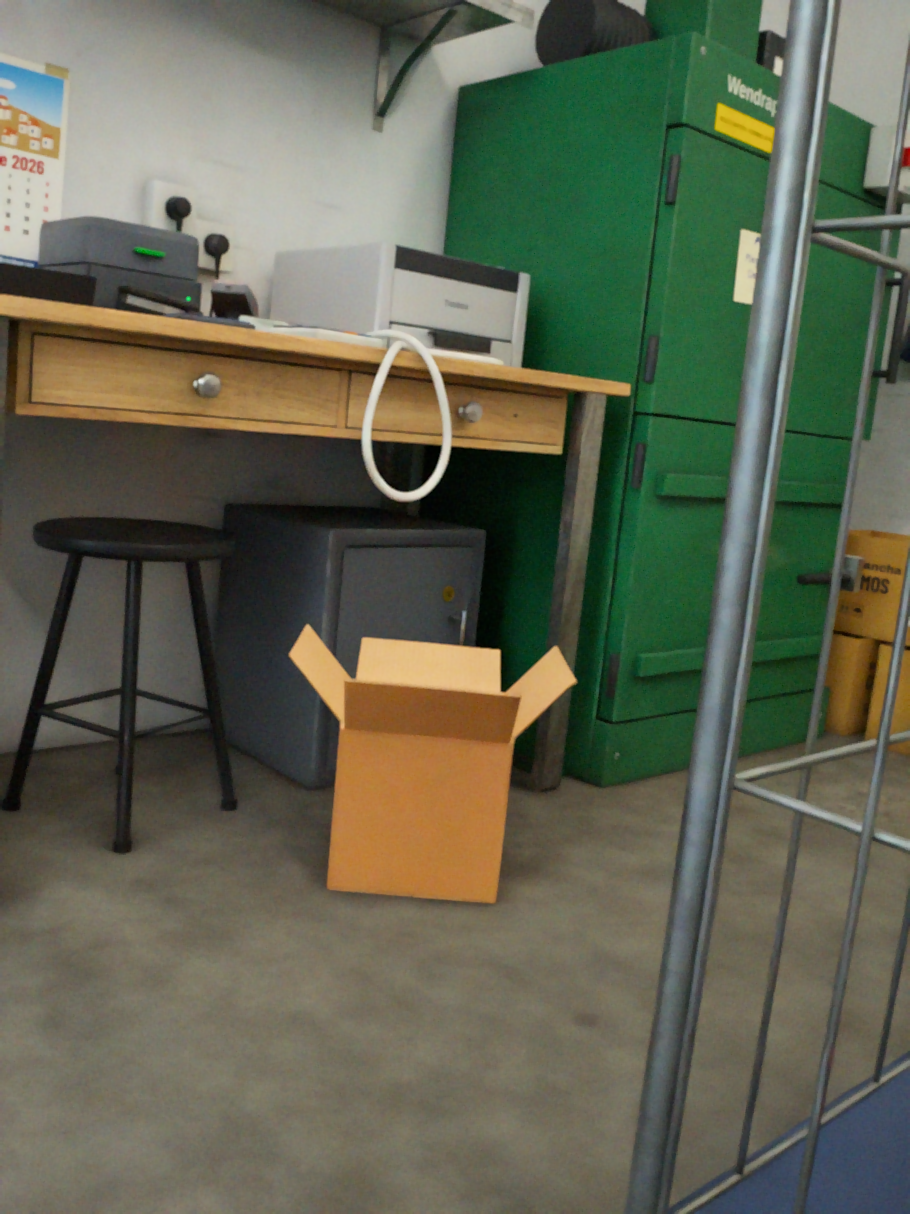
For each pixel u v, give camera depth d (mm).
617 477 2030
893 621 2603
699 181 1938
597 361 2056
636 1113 1086
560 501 2140
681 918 632
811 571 2425
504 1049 1178
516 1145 1020
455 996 1279
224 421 1483
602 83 2022
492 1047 1180
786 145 563
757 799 2106
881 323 2429
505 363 2040
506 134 2215
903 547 2578
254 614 2035
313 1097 1063
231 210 2037
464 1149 1007
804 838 1916
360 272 1865
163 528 1727
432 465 2423
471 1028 1214
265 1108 1038
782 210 568
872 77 3009
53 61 1779
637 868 1713
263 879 1543
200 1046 1128
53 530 1570
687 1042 641
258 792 1885
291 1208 909
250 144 2036
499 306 2012
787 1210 718
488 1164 989
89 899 1428
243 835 1692
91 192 1861
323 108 2121
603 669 2083
